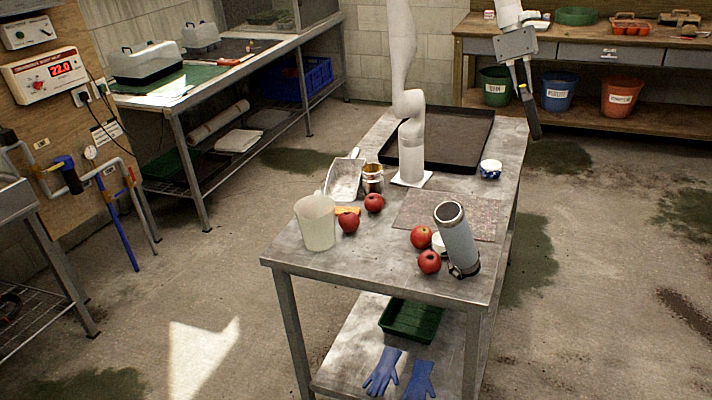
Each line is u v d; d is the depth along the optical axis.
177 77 2.910
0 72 1.937
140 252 2.842
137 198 2.749
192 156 3.334
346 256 1.428
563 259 2.662
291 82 4.192
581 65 3.964
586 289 2.459
